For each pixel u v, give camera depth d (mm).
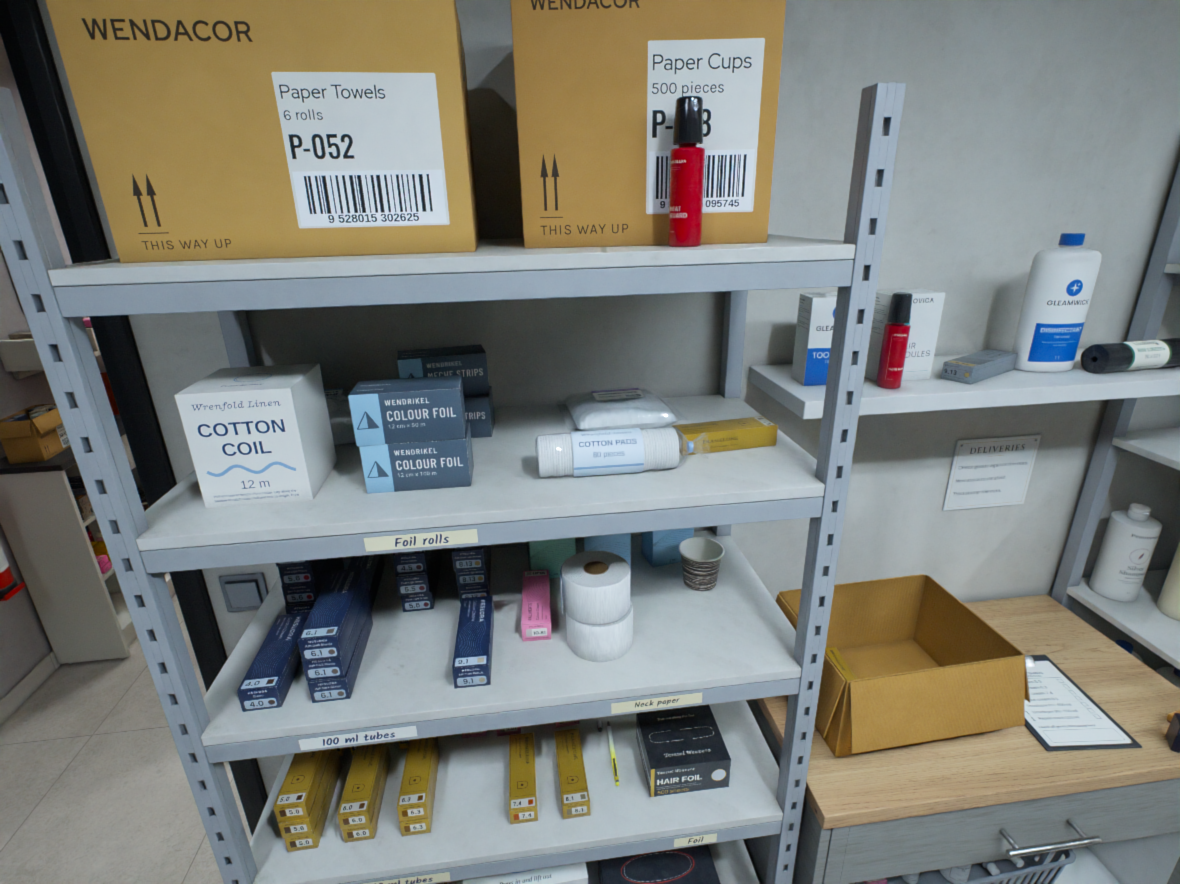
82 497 2460
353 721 823
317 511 749
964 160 1098
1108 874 1324
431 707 840
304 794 942
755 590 1078
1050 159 1117
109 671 2548
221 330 1037
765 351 1177
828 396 764
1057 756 1045
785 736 968
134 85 602
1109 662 1253
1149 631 1280
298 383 756
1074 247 1030
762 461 866
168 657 749
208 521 731
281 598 1086
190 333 1032
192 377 1058
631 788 1049
